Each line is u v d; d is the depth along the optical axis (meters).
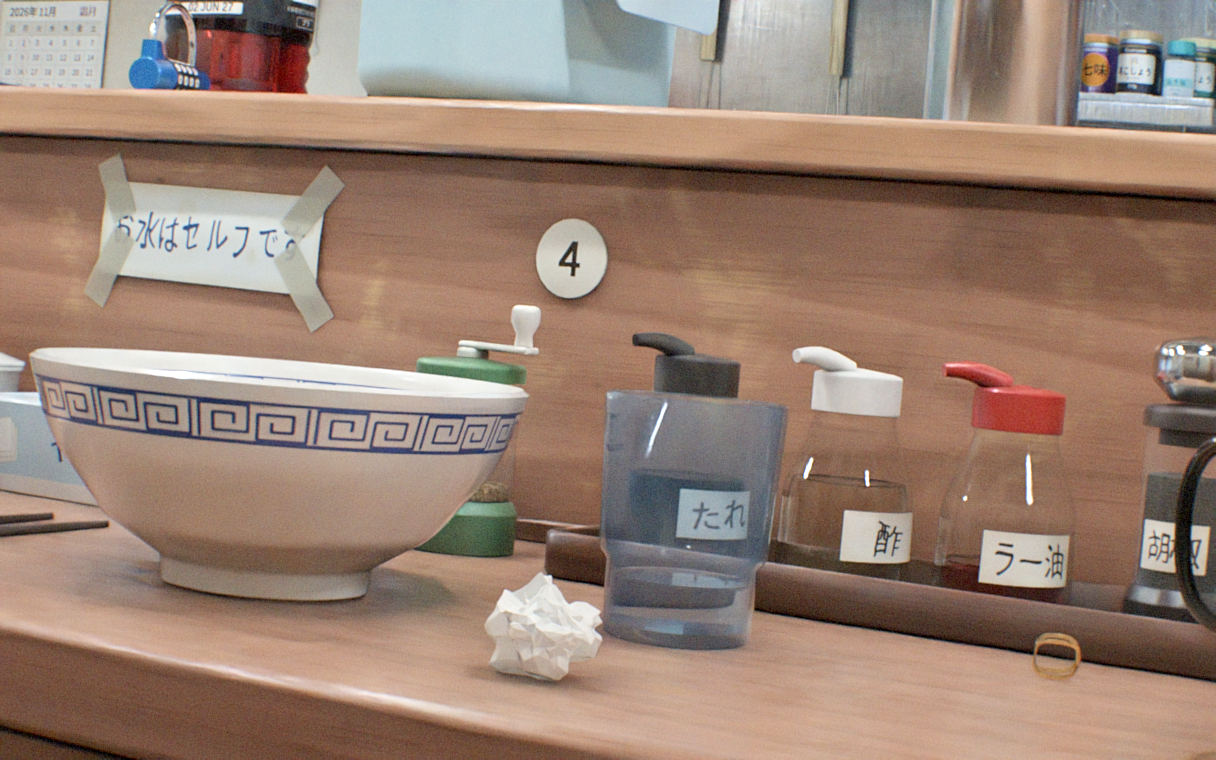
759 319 1.098
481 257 1.173
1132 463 1.010
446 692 0.698
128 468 0.823
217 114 1.237
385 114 1.184
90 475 0.848
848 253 1.077
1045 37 1.159
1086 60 3.371
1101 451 1.017
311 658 0.737
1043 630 0.889
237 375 0.987
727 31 3.773
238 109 1.230
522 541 1.151
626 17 1.299
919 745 0.676
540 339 1.156
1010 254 1.038
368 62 1.240
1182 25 3.406
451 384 0.970
